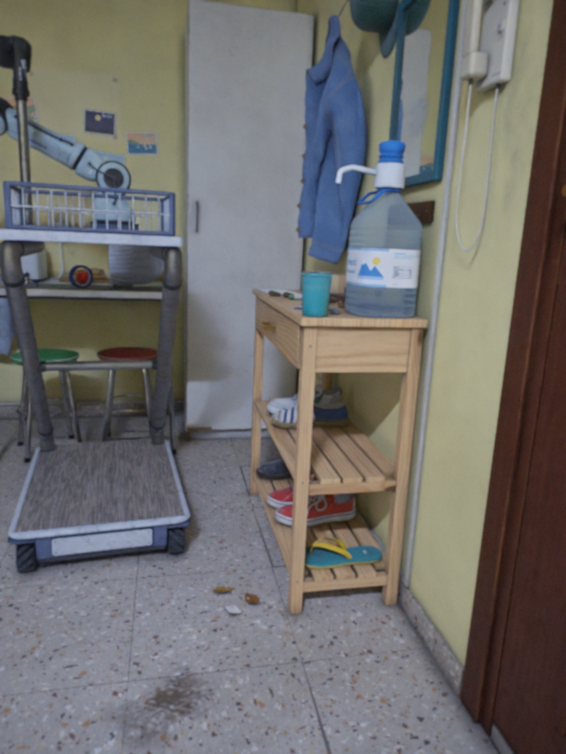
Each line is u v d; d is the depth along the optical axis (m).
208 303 2.603
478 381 1.184
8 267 1.449
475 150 1.193
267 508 1.870
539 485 0.995
